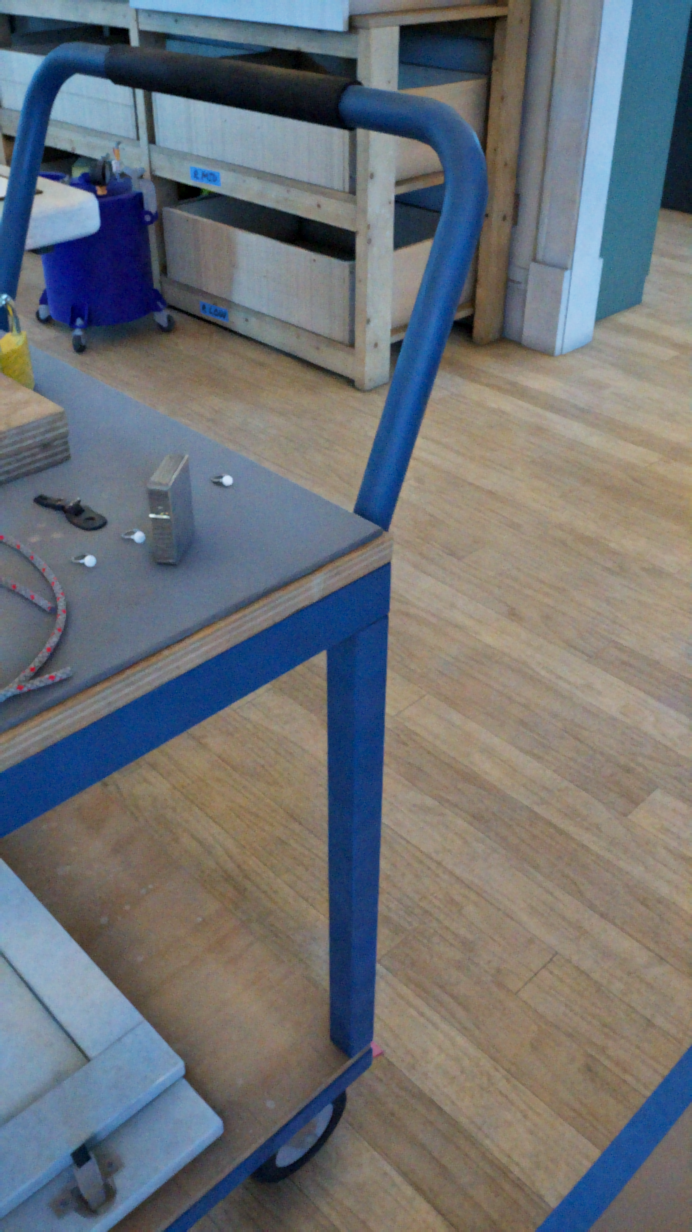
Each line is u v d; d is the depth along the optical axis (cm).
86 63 80.1
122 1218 80.6
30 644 52.6
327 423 244.2
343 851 76.9
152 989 98.0
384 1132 106.4
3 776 48.5
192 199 307.1
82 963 95.9
